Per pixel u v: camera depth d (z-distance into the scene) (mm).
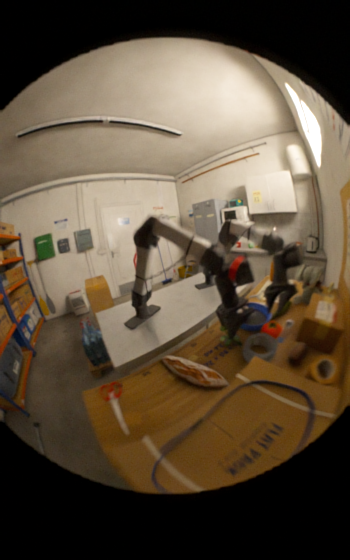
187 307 668
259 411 131
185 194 3401
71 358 1270
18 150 558
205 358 385
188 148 2042
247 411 144
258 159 1626
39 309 1996
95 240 2672
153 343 455
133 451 82
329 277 703
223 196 2530
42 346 1364
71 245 2390
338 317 189
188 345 459
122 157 2044
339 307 217
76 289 2450
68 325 2021
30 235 1818
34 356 1101
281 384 162
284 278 356
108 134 1263
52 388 733
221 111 946
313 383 110
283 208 1429
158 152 2111
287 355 277
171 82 501
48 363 1077
